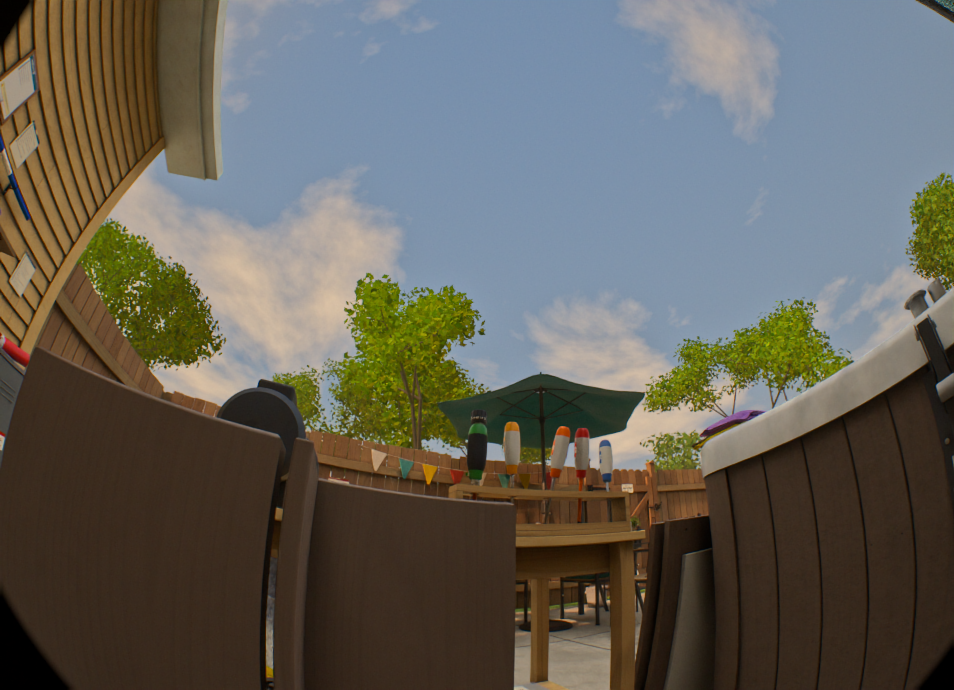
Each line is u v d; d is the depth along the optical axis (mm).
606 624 2411
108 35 853
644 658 577
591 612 3046
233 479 225
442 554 422
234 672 141
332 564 363
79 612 91
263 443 249
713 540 649
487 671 347
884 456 357
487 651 364
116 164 1512
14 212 684
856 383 438
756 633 433
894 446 344
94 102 1042
